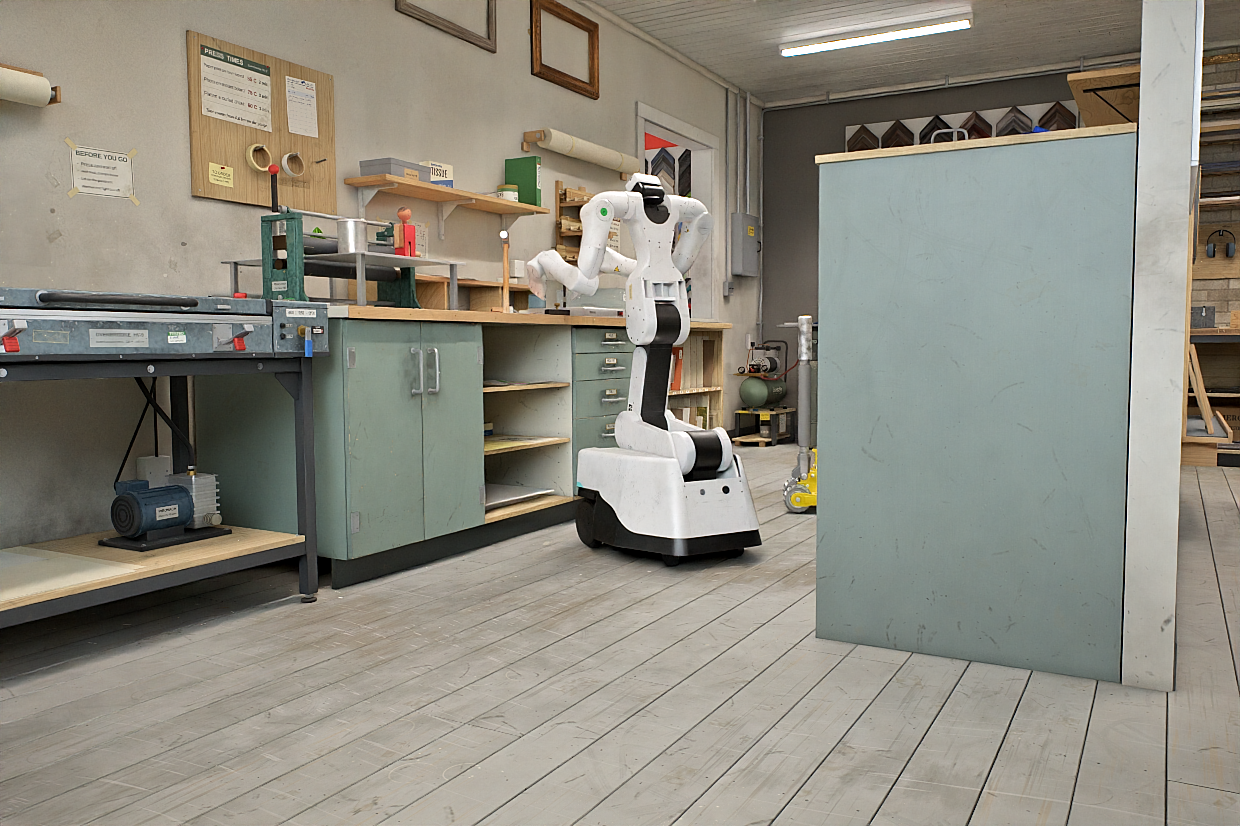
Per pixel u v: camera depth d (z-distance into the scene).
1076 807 1.622
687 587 3.104
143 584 2.461
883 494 2.450
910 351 2.396
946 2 5.614
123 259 3.158
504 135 4.924
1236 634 2.578
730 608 2.855
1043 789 1.688
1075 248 2.200
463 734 1.938
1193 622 2.690
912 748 1.861
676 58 6.549
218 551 2.694
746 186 7.650
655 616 2.774
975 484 2.339
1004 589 2.321
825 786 1.703
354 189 4.036
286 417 3.160
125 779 1.744
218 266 3.473
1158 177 2.105
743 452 6.983
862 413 2.464
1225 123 6.155
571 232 5.318
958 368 2.342
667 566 3.401
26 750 1.872
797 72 7.047
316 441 3.099
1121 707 2.066
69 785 1.720
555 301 5.375
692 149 7.139
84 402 3.059
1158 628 2.158
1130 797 1.657
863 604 2.493
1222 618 2.727
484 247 4.808
